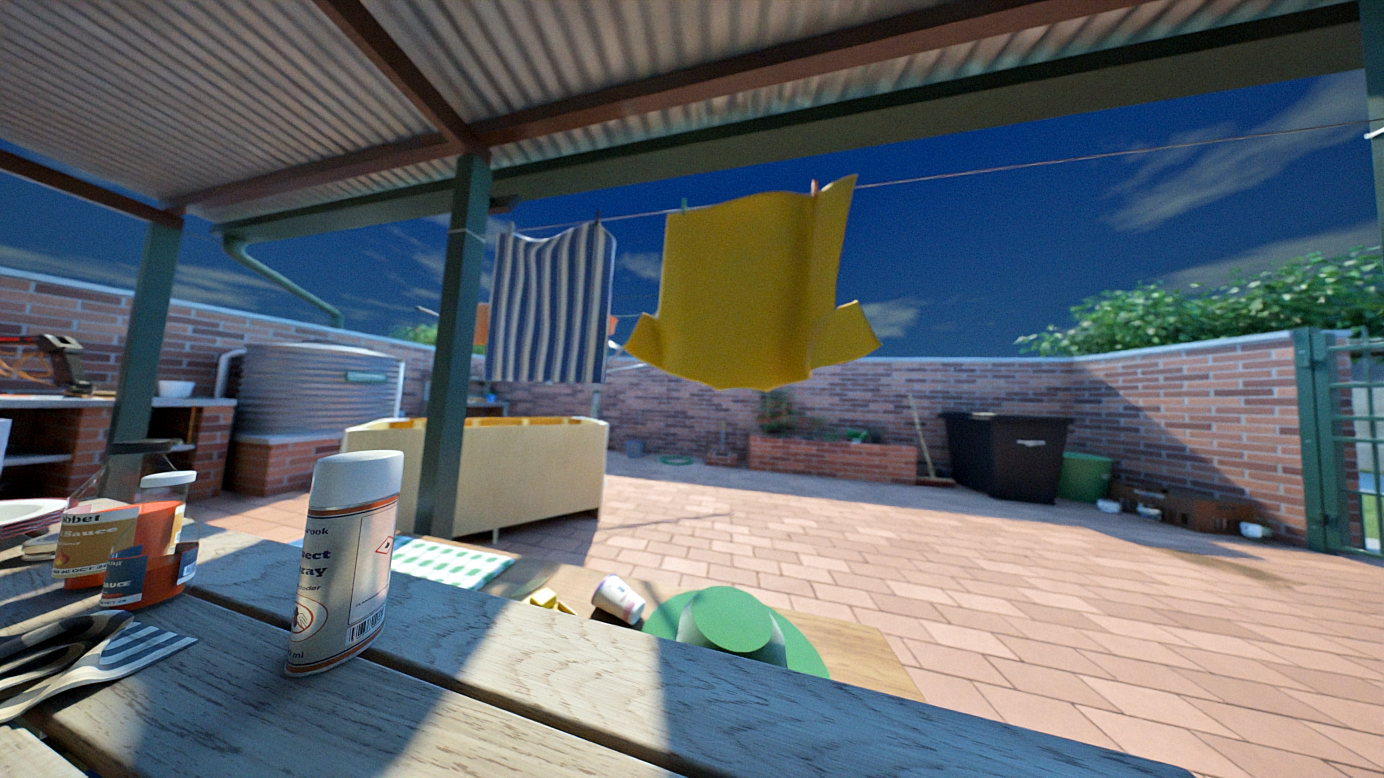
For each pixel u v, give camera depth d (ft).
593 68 2.625
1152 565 4.515
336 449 6.962
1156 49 2.174
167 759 0.532
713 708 0.655
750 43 2.402
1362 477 12.918
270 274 5.978
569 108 2.846
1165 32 2.186
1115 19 2.132
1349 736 2.149
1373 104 1.667
